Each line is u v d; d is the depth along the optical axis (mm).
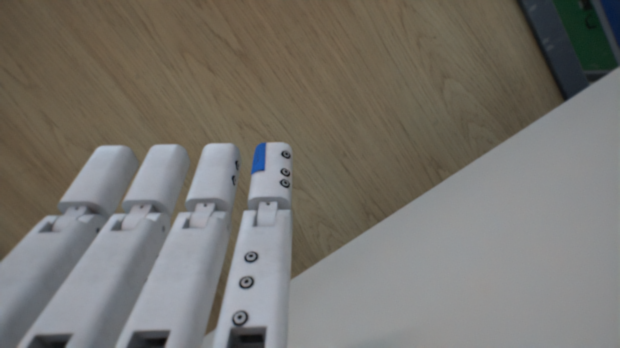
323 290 418
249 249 87
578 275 235
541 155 373
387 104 549
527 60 541
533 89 554
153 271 81
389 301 330
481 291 274
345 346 316
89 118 531
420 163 580
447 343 254
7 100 517
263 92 534
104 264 83
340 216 599
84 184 107
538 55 540
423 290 314
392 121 557
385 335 298
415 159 577
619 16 1573
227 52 514
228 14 500
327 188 583
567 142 364
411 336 280
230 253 608
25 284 78
